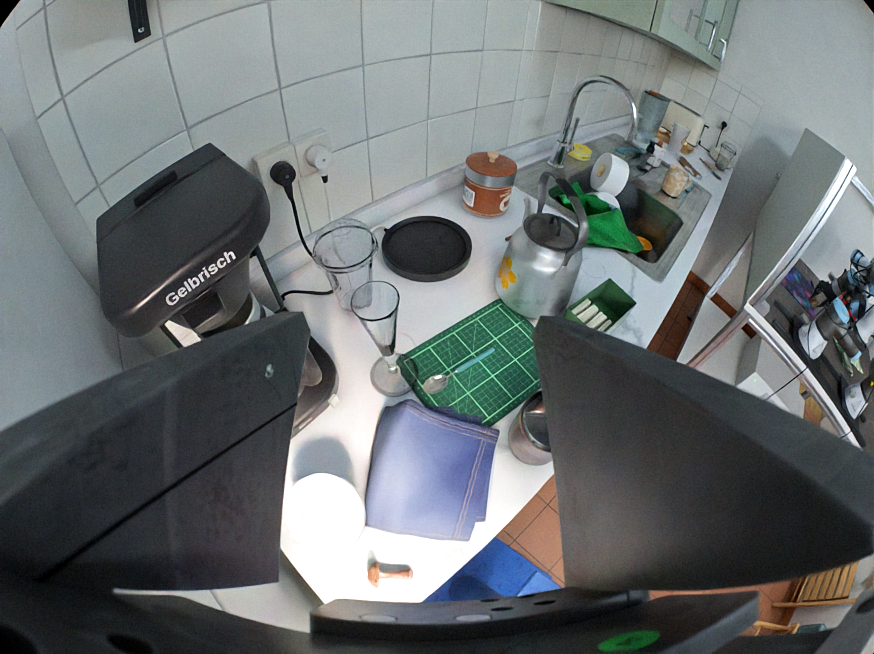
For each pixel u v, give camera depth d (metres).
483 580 1.060
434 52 0.517
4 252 0.104
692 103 1.312
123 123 0.242
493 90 0.695
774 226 0.815
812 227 0.502
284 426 0.079
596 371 0.064
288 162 0.467
